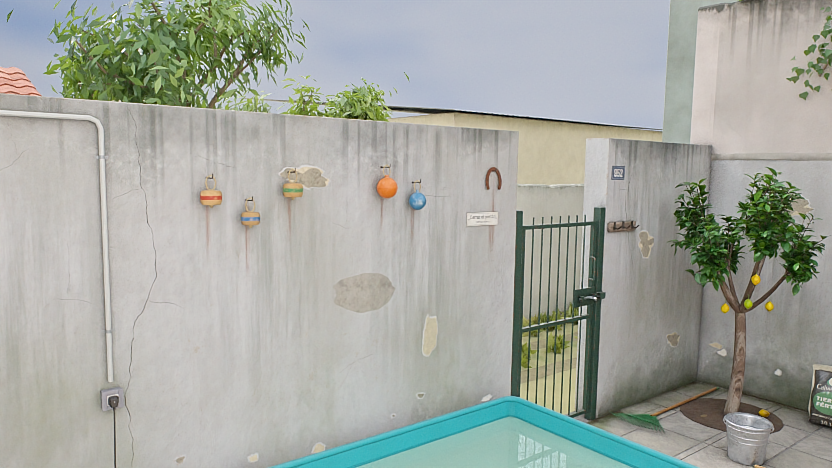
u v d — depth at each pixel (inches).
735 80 207.54
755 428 164.63
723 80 210.61
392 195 128.69
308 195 120.83
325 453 123.16
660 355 206.81
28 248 92.90
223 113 109.08
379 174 130.62
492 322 155.82
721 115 211.76
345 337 129.18
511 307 159.63
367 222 129.88
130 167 100.57
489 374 156.91
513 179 155.68
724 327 215.08
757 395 207.72
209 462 113.48
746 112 205.35
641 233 193.00
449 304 146.29
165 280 105.64
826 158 187.96
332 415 128.99
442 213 142.33
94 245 98.38
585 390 184.35
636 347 197.40
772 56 198.22
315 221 122.30
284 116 116.21
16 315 92.76
